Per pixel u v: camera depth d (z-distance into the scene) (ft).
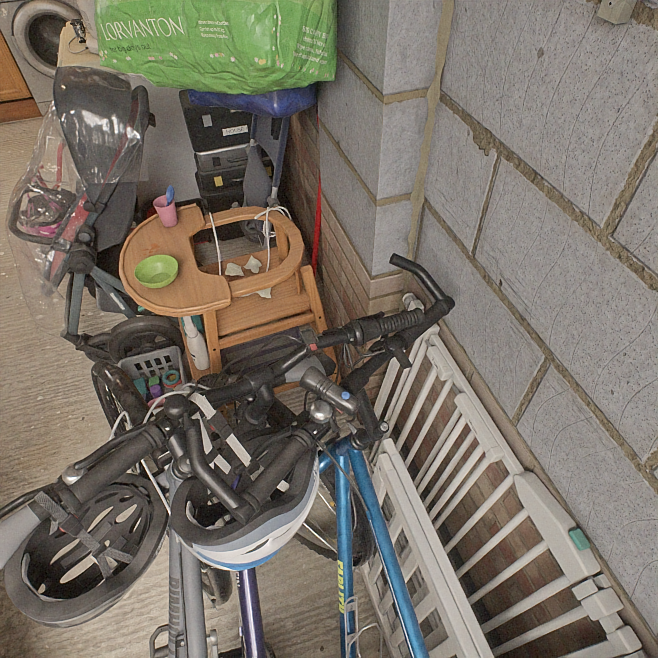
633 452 2.087
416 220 3.593
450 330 3.529
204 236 7.740
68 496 1.832
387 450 3.435
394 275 4.000
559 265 2.235
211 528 2.245
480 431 3.095
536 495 2.752
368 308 4.231
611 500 2.304
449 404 3.898
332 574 4.746
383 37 2.610
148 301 4.192
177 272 4.316
